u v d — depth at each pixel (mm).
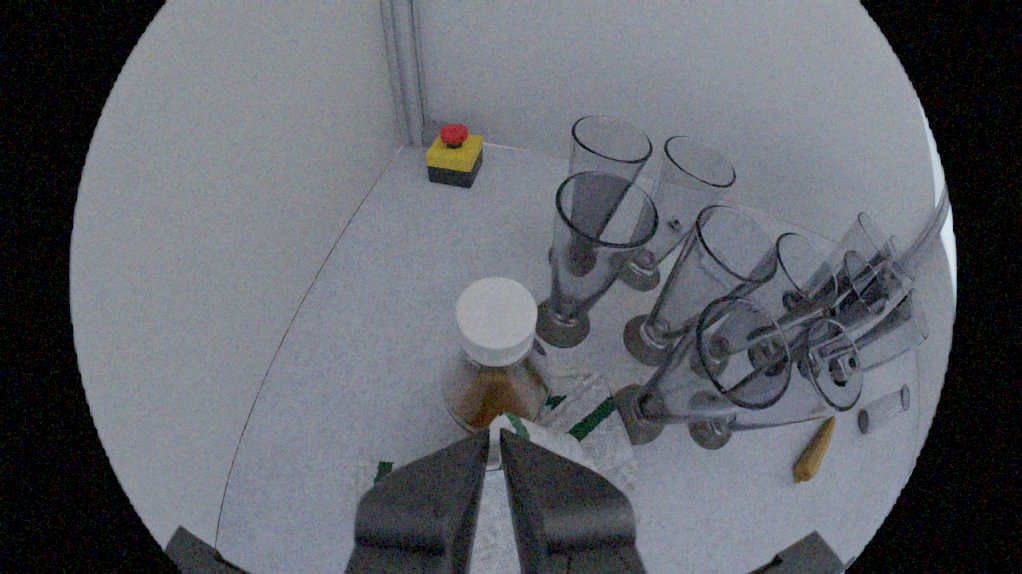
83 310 80
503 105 501
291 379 324
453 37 417
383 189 493
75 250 64
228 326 258
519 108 500
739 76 360
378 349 354
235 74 192
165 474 155
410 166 526
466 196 492
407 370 344
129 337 138
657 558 245
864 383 345
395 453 296
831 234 510
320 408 311
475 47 426
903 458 240
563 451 234
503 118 521
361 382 332
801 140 395
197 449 208
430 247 436
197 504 189
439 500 62
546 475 77
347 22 305
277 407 304
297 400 312
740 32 309
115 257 120
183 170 174
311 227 369
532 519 66
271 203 291
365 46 359
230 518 222
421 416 319
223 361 253
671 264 446
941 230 279
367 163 461
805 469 264
